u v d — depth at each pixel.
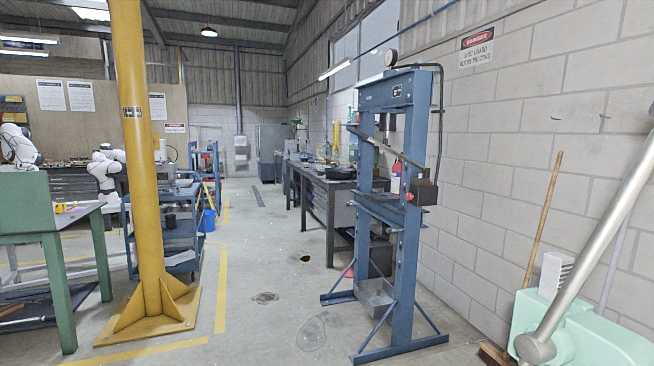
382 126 1.865
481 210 1.993
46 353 1.793
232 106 8.201
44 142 4.143
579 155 1.415
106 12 6.350
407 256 1.702
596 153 1.349
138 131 1.891
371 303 1.957
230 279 2.715
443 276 2.387
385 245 2.725
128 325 2.024
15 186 1.536
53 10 6.235
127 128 1.873
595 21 1.331
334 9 4.514
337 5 4.355
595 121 1.347
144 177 1.953
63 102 4.124
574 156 1.436
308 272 2.871
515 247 1.760
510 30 1.731
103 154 2.819
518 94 1.700
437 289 2.467
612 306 1.316
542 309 0.403
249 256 3.218
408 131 1.594
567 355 0.366
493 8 1.838
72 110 4.173
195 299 2.352
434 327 1.915
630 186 0.279
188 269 2.563
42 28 6.646
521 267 1.731
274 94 8.501
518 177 1.723
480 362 1.770
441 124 1.519
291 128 7.545
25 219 1.575
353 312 2.244
